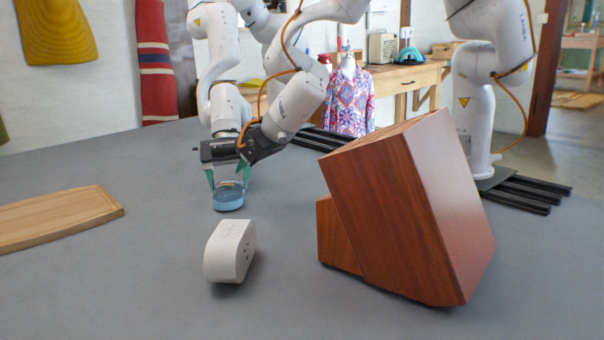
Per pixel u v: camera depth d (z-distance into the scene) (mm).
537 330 564
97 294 682
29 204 991
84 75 1902
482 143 981
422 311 610
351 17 801
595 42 5684
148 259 776
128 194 1073
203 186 1102
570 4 7489
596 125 4386
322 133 1501
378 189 597
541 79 3902
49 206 975
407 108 3627
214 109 1032
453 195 624
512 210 897
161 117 2104
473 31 858
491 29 818
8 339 591
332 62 2772
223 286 688
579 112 4933
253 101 2063
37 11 1677
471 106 954
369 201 613
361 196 619
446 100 4020
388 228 608
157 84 2049
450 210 605
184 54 2189
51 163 1342
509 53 835
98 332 597
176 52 2158
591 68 5798
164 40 2020
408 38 3400
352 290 664
